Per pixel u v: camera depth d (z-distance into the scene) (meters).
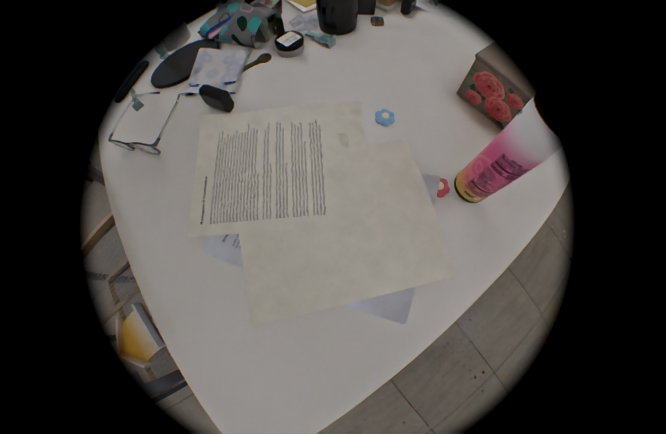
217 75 0.385
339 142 0.334
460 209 0.300
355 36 0.400
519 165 0.195
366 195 0.310
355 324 0.269
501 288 1.095
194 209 0.319
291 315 0.274
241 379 0.257
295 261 0.291
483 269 0.277
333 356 0.260
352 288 0.279
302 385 0.253
